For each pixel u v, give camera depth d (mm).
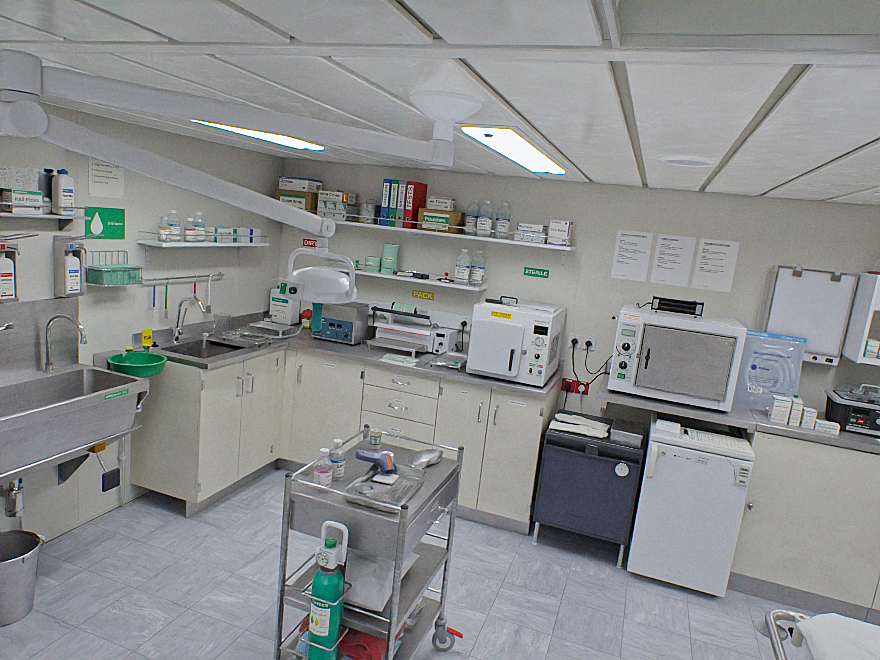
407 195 3890
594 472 3296
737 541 3216
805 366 3463
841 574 3067
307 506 2027
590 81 1273
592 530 3344
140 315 3394
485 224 3780
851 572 3050
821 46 919
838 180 2395
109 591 2735
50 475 3020
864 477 2973
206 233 3679
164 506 3521
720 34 963
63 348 2958
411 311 4072
